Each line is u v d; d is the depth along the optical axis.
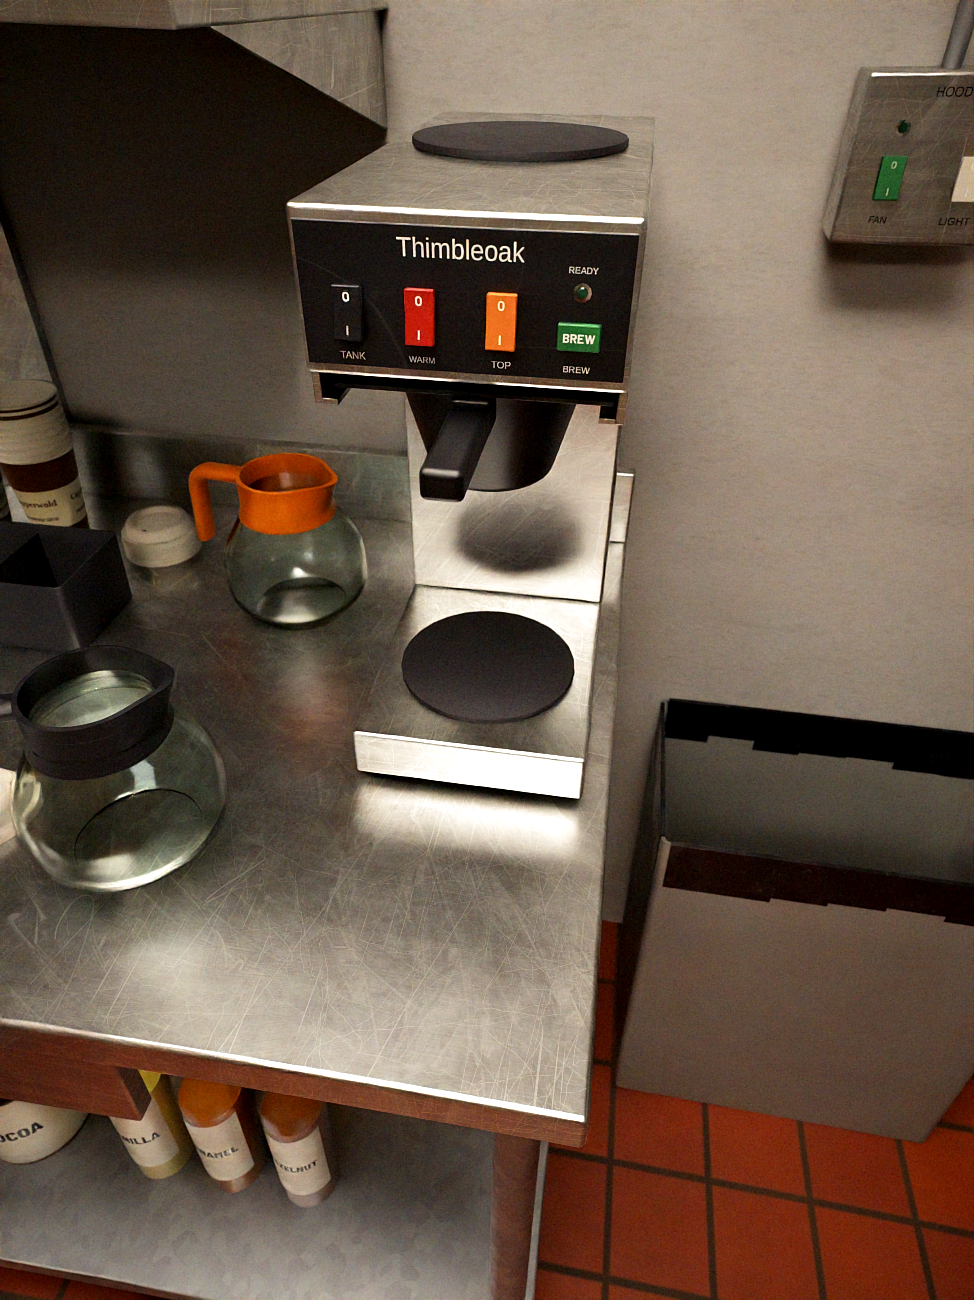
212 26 0.540
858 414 1.019
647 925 1.168
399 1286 1.025
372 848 0.726
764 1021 1.254
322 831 0.740
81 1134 1.156
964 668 1.209
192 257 1.037
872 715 1.286
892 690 1.252
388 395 1.102
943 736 1.227
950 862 1.375
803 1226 1.295
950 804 1.304
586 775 0.795
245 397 1.137
